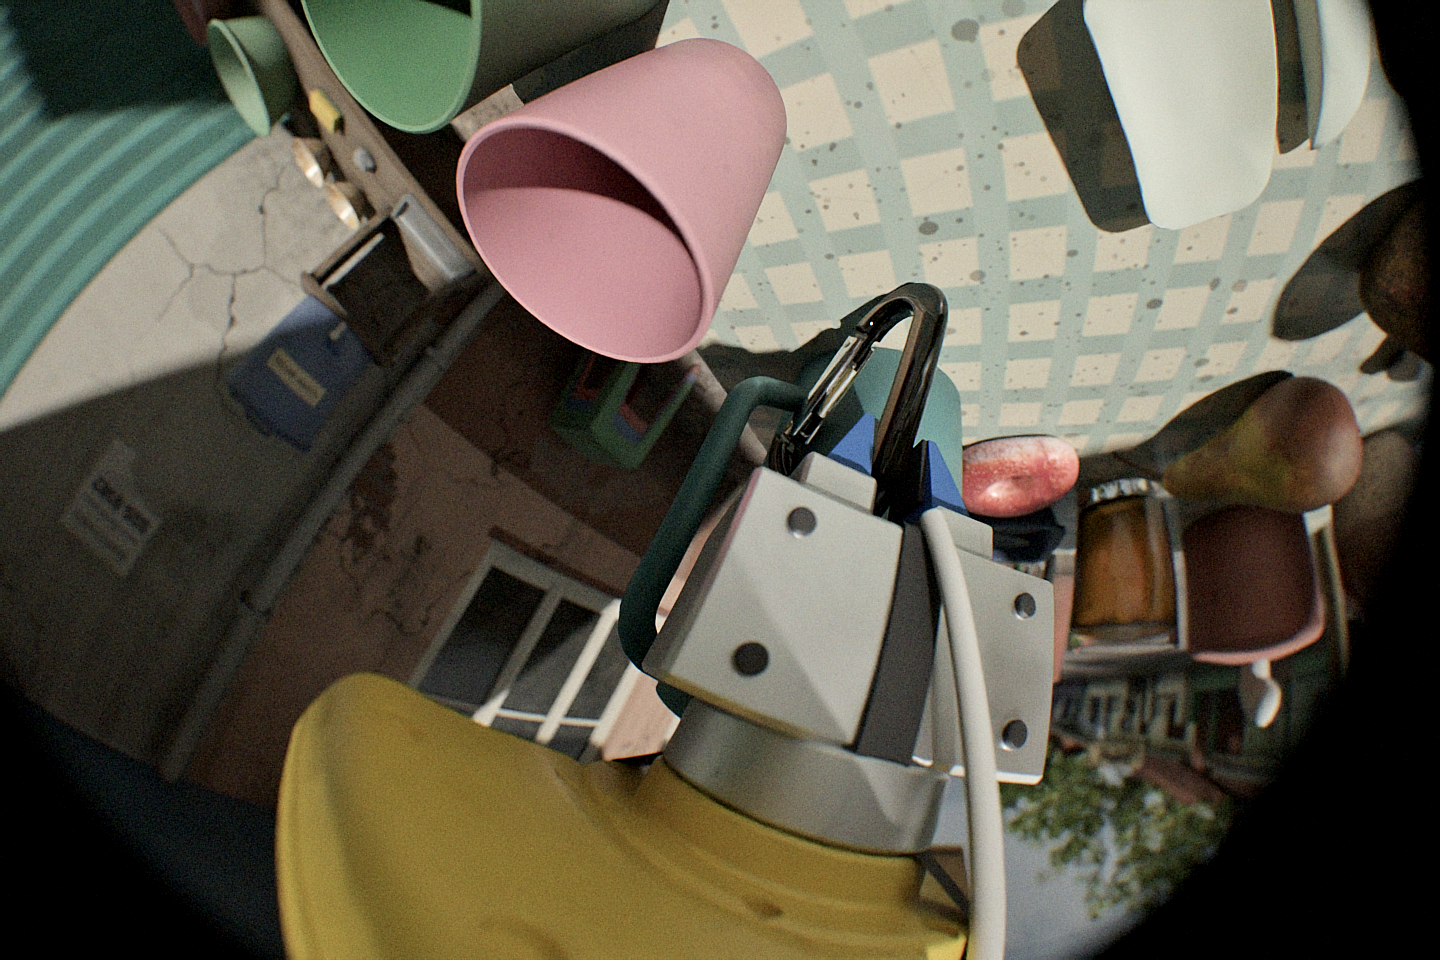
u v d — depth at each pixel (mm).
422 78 91
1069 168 91
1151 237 84
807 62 115
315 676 694
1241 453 71
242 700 486
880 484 105
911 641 52
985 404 184
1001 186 110
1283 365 57
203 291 670
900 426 112
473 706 1117
